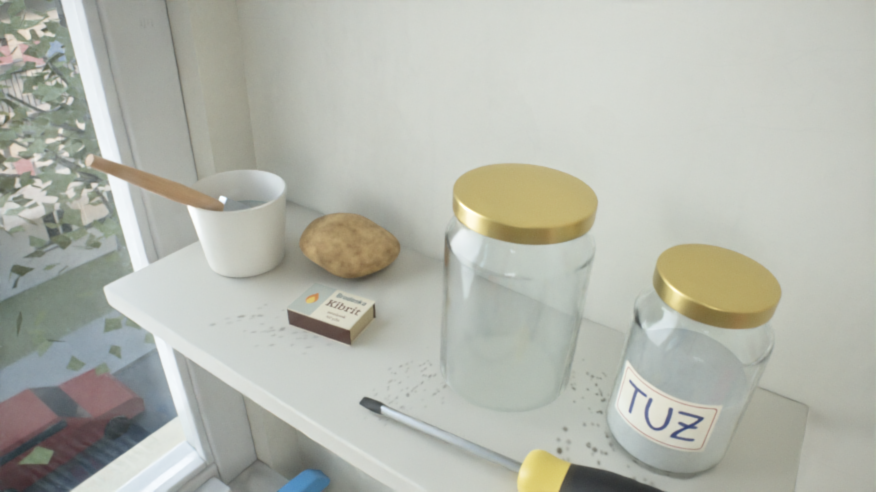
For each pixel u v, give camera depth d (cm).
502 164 36.0
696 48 33.1
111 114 49.3
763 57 31.3
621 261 41.8
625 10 34.3
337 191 55.3
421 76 44.4
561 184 34.0
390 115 47.8
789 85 31.2
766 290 28.8
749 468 33.8
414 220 51.4
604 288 43.6
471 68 41.8
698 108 34.4
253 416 76.0
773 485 32.8
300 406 36.4
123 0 46.3
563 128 39.9
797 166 32.7
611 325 44.7
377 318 44.3
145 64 49.7
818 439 39.1
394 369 39.7
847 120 30.4
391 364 40.1
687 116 35.0
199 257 50.1
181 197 41.9
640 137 37.2
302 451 83.8
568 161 40.8
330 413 36.1
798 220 34.0
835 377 36.6
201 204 43.7
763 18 30.5
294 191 58.9
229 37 52.7
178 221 58.0
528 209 31.1
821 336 36.1
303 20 48.5
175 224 57.8
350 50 47.1
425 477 32.4
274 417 76.8
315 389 37.7
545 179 34.5
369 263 46.8
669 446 31.6
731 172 35.0
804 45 30.0
